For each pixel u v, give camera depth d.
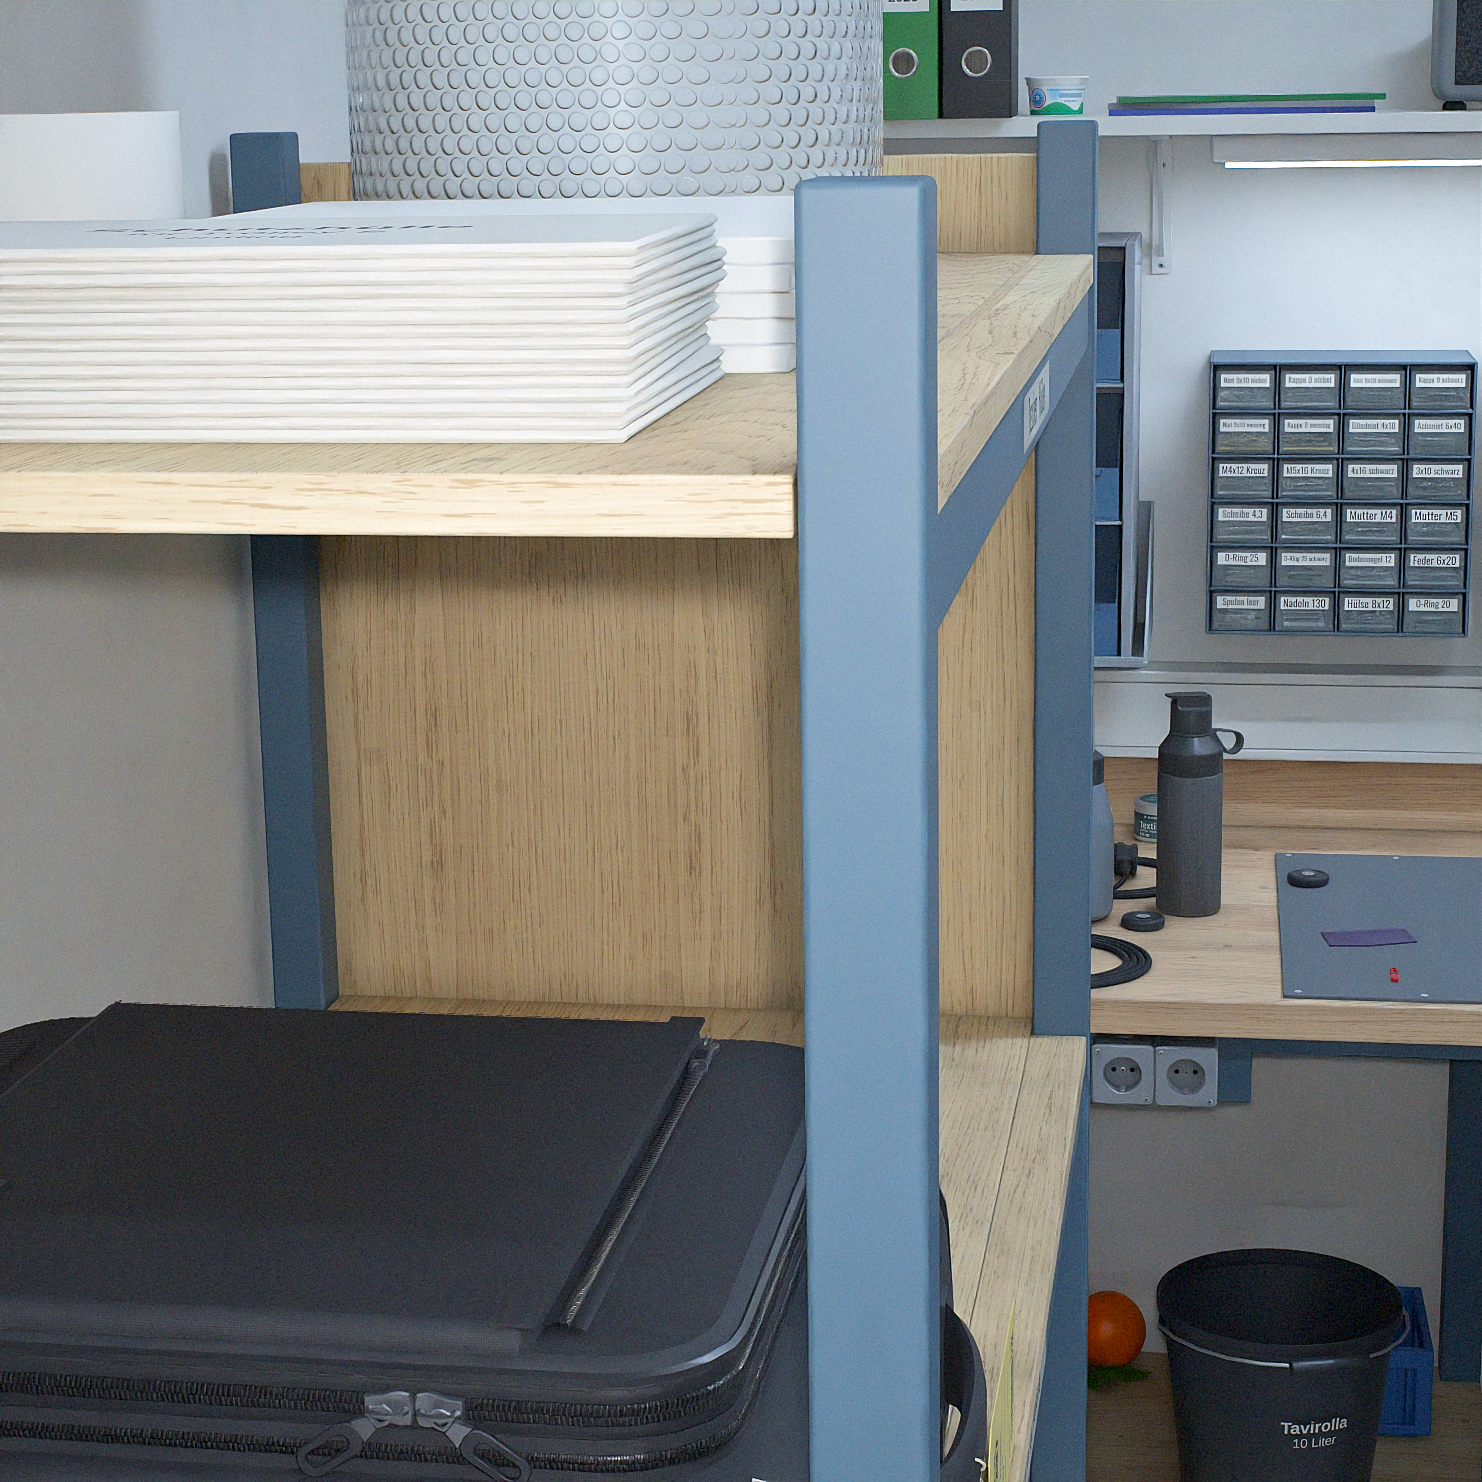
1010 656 1.902
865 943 0.839
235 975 1.956
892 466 0.808
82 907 1.690
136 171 1.401
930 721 0.832
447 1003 2.001
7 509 0.854
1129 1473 3.534
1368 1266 3.840
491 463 0.851
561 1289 1.049
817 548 0.817
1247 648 3.692
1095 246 1.808
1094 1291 3.908
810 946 0.842
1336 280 3.579
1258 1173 3.837
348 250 0.892
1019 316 1.342
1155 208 3.589
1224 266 3.596
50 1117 1.211
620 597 1.936
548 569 1.939
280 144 1.871
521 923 1.996
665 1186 1.147
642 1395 0.993
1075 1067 1.850
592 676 1.950
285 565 1.930
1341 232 3.565
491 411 0.896
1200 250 3.597
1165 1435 3.631
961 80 3.315
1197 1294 3.482
